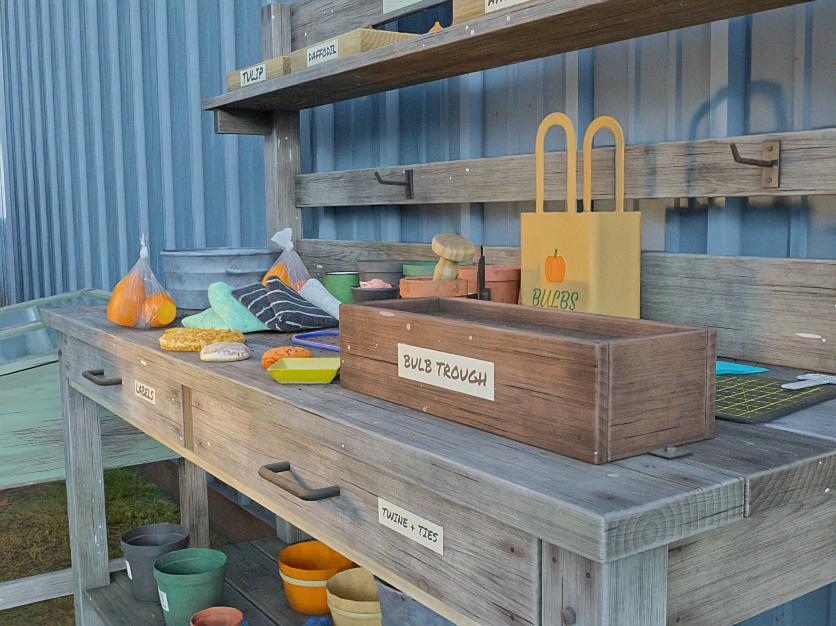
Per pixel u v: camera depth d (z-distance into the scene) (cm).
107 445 231.9
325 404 98.3
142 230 359.1
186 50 311.8
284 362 117.1
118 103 378.6
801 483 73.9
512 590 74.1
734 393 99.3
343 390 105.9
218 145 294.1
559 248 130.8
